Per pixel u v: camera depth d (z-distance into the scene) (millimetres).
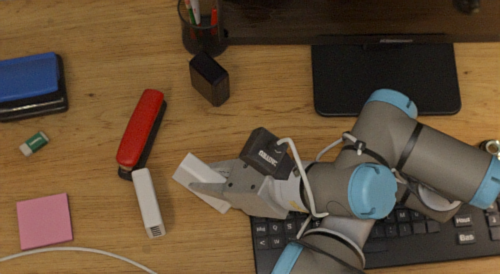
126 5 1305
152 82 1249
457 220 1148
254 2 1049
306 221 1083
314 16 1085
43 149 1201
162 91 1243
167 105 1234
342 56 1259
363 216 838
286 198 905
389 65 1254
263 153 871
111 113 1227
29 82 1168
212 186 1018
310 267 926
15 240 1144
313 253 945
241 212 1167
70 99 1235
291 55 1273
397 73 1248
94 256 1137
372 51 1263
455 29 1127
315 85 1237
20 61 1217
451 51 1266
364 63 1254
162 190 1178
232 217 1163
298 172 889
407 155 870
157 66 1261
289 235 1135
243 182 950
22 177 1182
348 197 831
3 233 1148
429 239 1142
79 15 1296
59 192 1174
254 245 1134
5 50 1268
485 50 1283
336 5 1060
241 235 1153
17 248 1139
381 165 838
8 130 1212
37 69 1187
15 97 1155
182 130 1217
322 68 1250
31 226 1142
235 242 1148
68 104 1222
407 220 1147
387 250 1132
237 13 1074
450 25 1117
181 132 1216
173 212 1165
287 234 1140
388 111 881
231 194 960
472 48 1284
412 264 1132
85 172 1187
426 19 1100
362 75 1246
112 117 1224
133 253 1139
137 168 1181
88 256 1136
